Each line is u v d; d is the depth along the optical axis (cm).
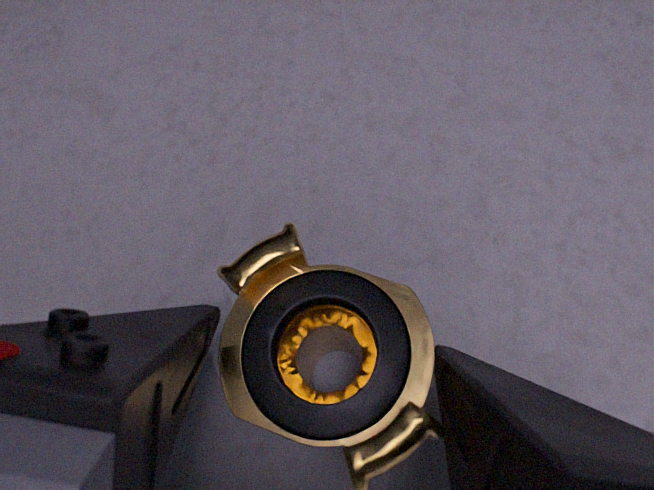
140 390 6.0
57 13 21.4
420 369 10.3
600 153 16.7
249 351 10.7
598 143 16.8
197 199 17.4
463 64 18.5
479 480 7.7
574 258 15.5
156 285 16.4
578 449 6.1
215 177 17.7
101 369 5.9
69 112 19.3
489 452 7.6
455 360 10.2
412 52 18.9
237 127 18.3
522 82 18.0
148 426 7.0
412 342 10.5
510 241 15.9
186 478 14.2
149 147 18.4
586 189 16.3
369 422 10.0
